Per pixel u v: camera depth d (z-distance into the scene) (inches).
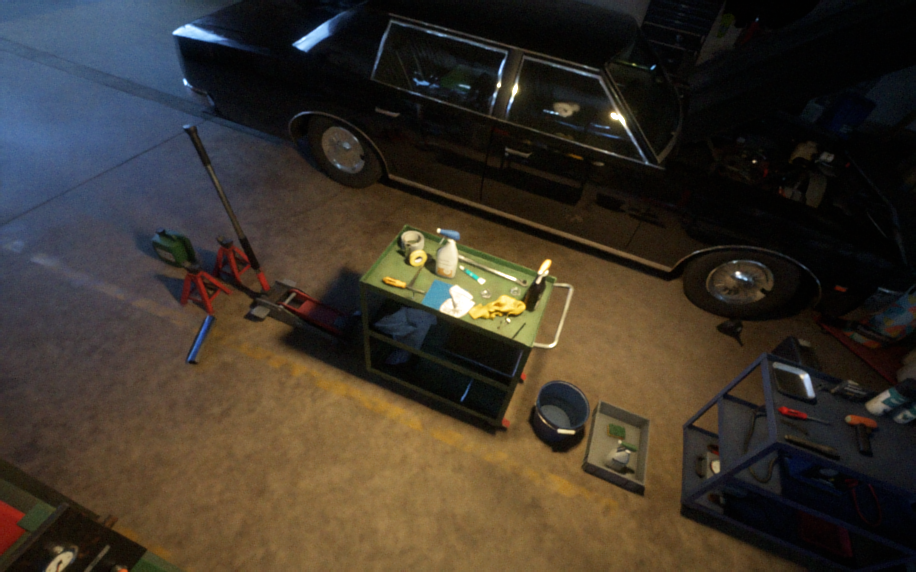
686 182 103.41
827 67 93.66
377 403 95.19
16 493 48.54
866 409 70.64
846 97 208.26
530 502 85.05
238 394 92.62
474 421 95.16
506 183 118.47
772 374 73.19
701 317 126.07
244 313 107.00
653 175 104.17
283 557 73.89
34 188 127.92
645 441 92.79
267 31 130.65
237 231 92.84
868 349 120.30
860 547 87.09
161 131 156.32
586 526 83.33
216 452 84.08
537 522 82.72
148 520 75.09
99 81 174.99
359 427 91.01
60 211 122.86
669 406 104.06
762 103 97.53
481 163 117.27
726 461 75.99
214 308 106.90
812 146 137.83
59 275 107.82
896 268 97.58
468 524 80.98
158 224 124.20
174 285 110.16
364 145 132.29
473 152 116.09
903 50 84.60
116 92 170.83
